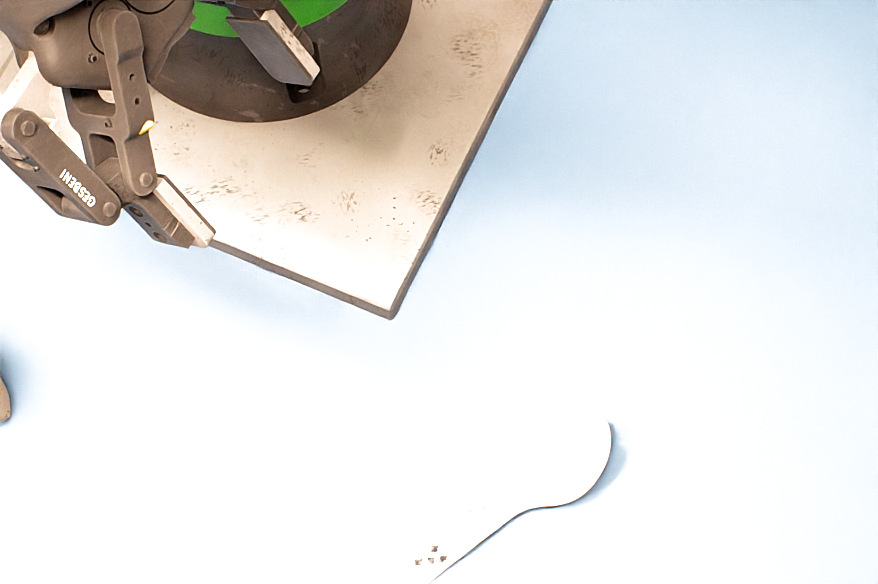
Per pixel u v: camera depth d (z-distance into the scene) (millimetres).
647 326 984
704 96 1035
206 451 959
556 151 1023
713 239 1002
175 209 734
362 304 981
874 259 997
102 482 953
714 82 1039
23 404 969
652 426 963
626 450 958
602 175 1017
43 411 968
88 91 724
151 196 729
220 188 999
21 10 664
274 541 941
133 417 966
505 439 961
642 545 939
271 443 961
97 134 724
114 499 950
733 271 995
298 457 958
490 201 1012
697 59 1044
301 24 959
